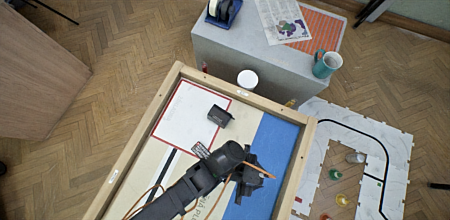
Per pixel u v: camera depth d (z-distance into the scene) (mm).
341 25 905
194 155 776
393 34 1794
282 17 913
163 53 1688
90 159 1406
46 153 1414
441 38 1760
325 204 1343
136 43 1715
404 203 1356
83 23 1770
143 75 1620
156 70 1636
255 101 806
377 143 1476
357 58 1709
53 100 1382
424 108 1575
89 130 1471
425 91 1622
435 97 1607
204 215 711
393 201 1354
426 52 1739
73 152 1419
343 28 901
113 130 1474
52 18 1779
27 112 1250
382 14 1777
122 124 1490
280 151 786
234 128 813
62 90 1415
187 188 407
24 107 1220
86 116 1504
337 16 925
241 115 830
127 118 1505
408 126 1527
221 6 826
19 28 1036
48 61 1240
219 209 718
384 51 1736
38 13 1793
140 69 1637
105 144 1441
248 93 816
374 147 1466
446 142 1494
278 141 799
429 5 1591
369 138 1487
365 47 1746
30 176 1365
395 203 1350
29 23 1068
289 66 834
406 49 1746
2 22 964
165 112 827
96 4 1839
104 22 1778
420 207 1351
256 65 899
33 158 1402
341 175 1337
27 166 1384
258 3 936
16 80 1120
